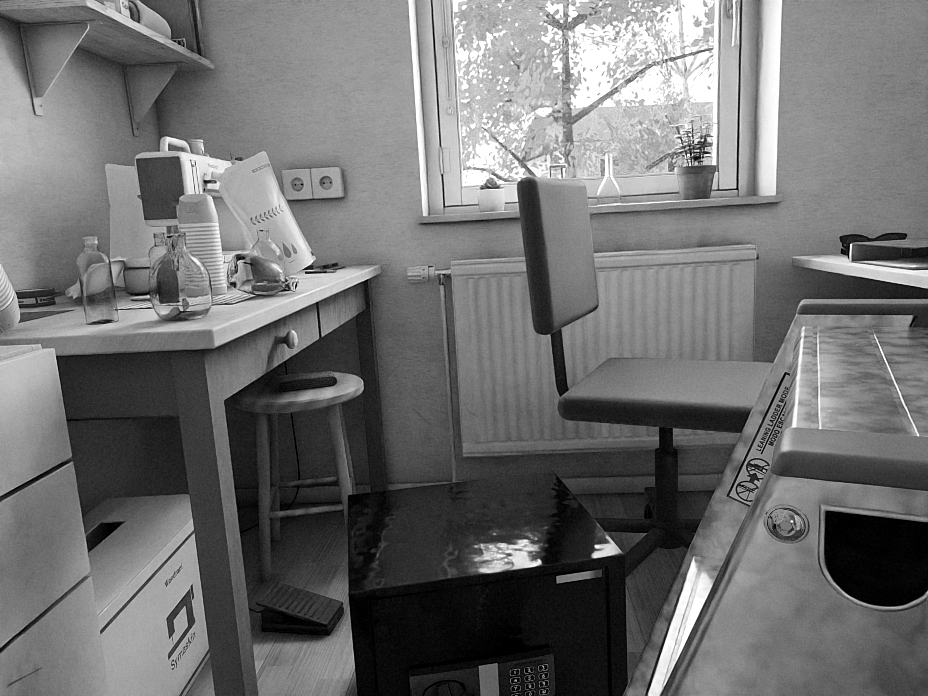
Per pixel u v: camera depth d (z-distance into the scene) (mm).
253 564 1856
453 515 1202
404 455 2206
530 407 2060
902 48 1918
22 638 771
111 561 1254
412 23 2026
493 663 1020
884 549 281
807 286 2045
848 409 357
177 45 1767
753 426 632
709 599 284
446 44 2137
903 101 1942
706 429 1395
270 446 1913
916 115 1946
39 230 1523
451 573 1007
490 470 2200
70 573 853
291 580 1760
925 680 245
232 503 999
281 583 1614
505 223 2058
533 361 2030
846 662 255
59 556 835
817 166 1983
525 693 1033
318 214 2082
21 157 1480
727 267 1954
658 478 1651
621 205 2002
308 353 2162
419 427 2187
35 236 1509
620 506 2083
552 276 1521
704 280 1967
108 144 1800
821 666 259
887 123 1954
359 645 987
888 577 261
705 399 1413
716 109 2150
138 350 902
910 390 385
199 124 2053
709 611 274
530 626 1033
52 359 837
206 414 943
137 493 1857
